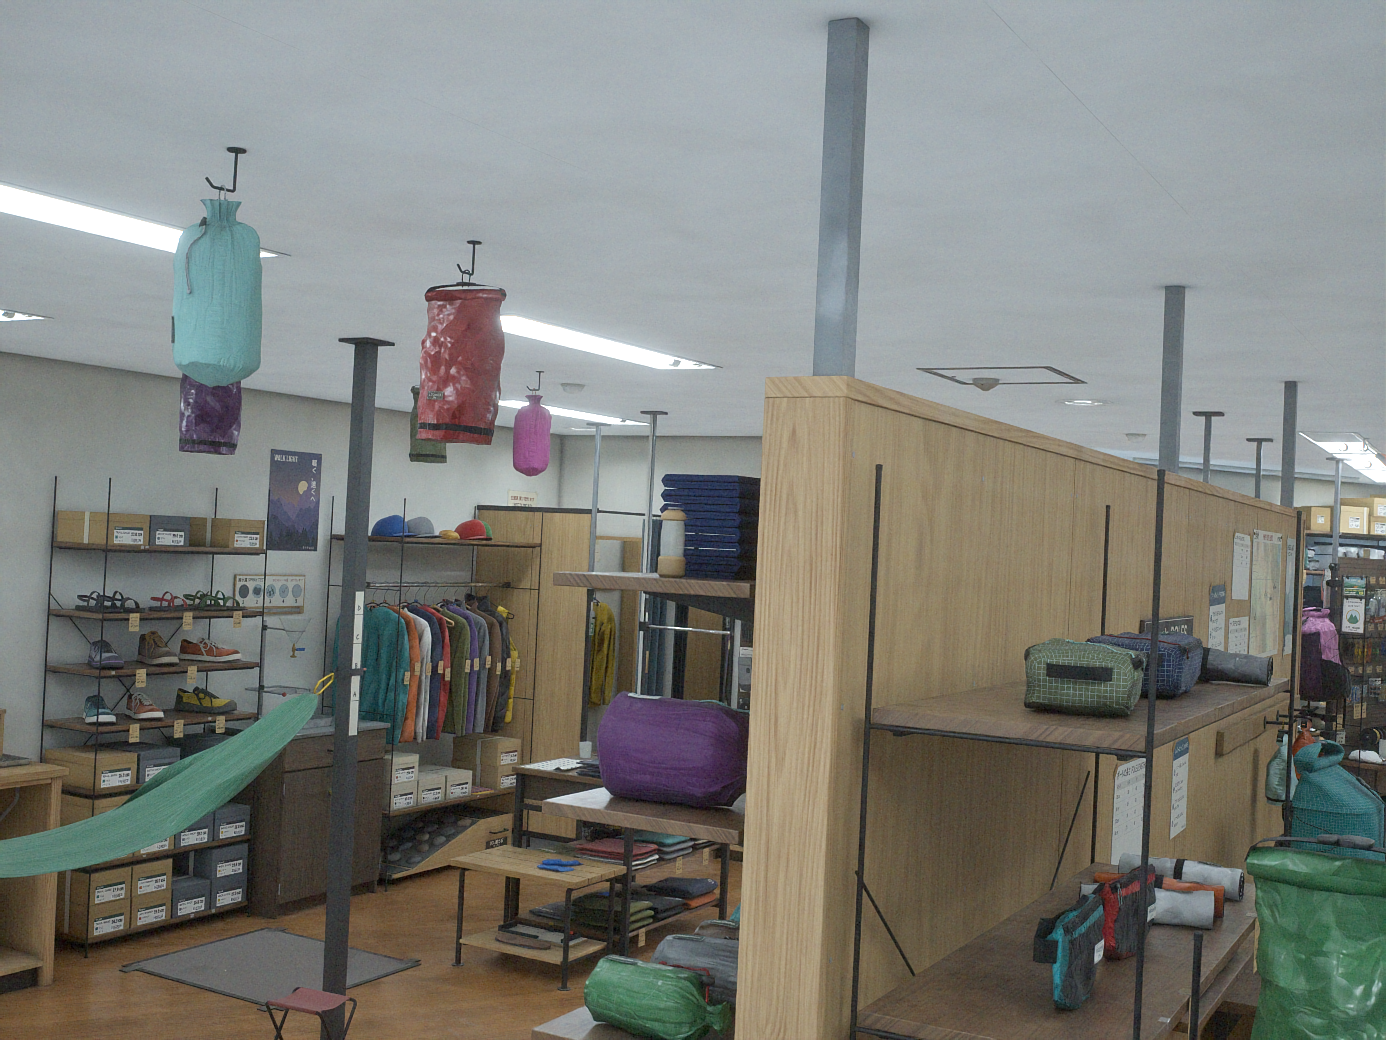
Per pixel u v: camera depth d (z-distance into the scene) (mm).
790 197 2787
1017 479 2325
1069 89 2061
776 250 3295
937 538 2026
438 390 3264
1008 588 2302
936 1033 1716
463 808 8559
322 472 7778
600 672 9415
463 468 8793
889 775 1902
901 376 5553
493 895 7572
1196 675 2165
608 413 7821
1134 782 3065
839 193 1822
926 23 1831
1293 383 5123
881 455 1848
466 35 1956
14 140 2607
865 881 1845
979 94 2105
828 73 1836
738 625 8972
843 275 1814
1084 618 2692
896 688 1914
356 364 5204
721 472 9075
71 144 2621
